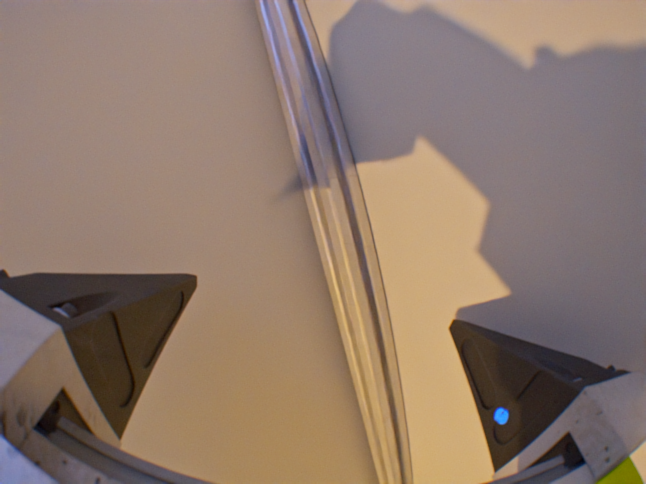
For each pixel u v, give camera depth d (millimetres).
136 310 54
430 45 79
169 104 97
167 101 97
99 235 82
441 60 78
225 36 110
